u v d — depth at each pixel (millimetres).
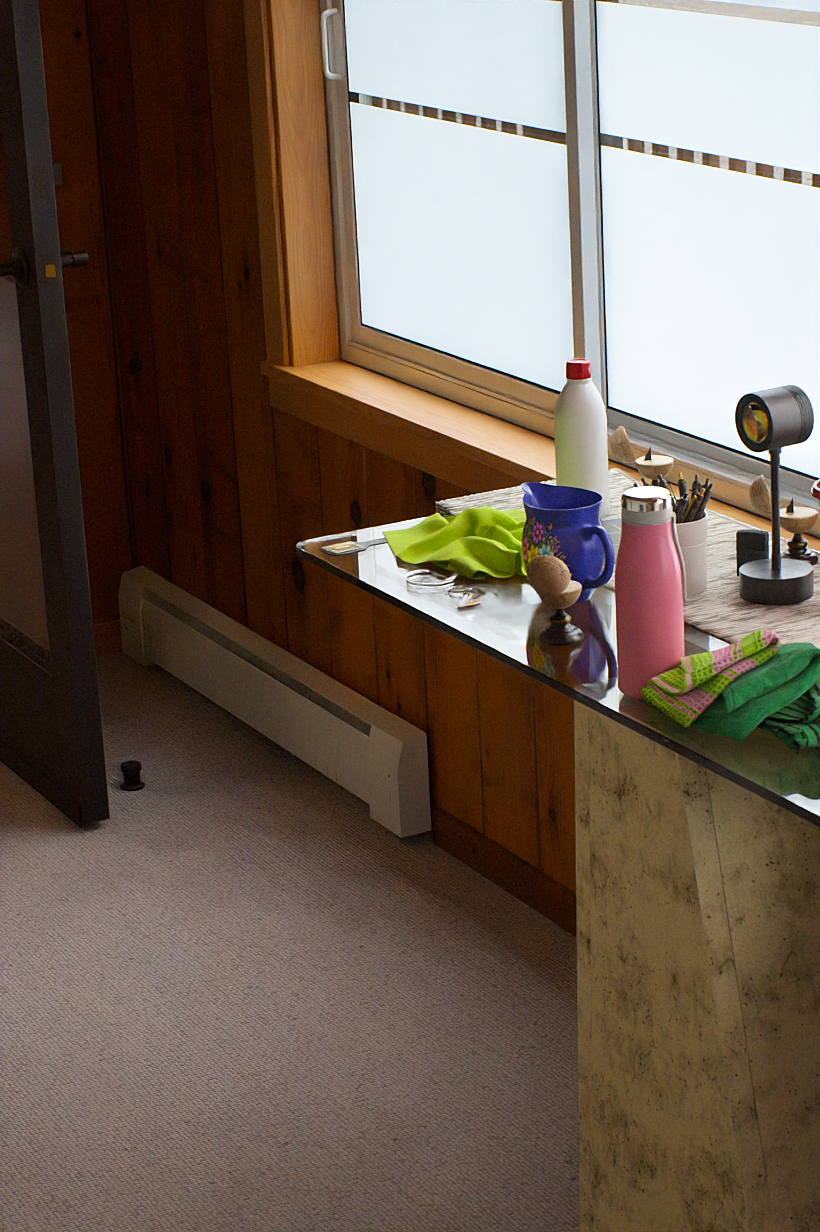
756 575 3324
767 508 3434
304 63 4769
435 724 4661
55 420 4623
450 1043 4003
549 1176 3625
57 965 4325
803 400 3275
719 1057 2957
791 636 3206
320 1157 3704
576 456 3674
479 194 4421
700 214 3944
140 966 4306
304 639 5073
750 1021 2966
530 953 4279
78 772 4814
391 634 4749
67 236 5534
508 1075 3900
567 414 3663
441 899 4492
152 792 5010
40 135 4494
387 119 4650
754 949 2970
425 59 4496
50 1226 3568
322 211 4851
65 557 4691
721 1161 2987
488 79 4329
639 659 3013
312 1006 4141
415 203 4617
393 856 4672
